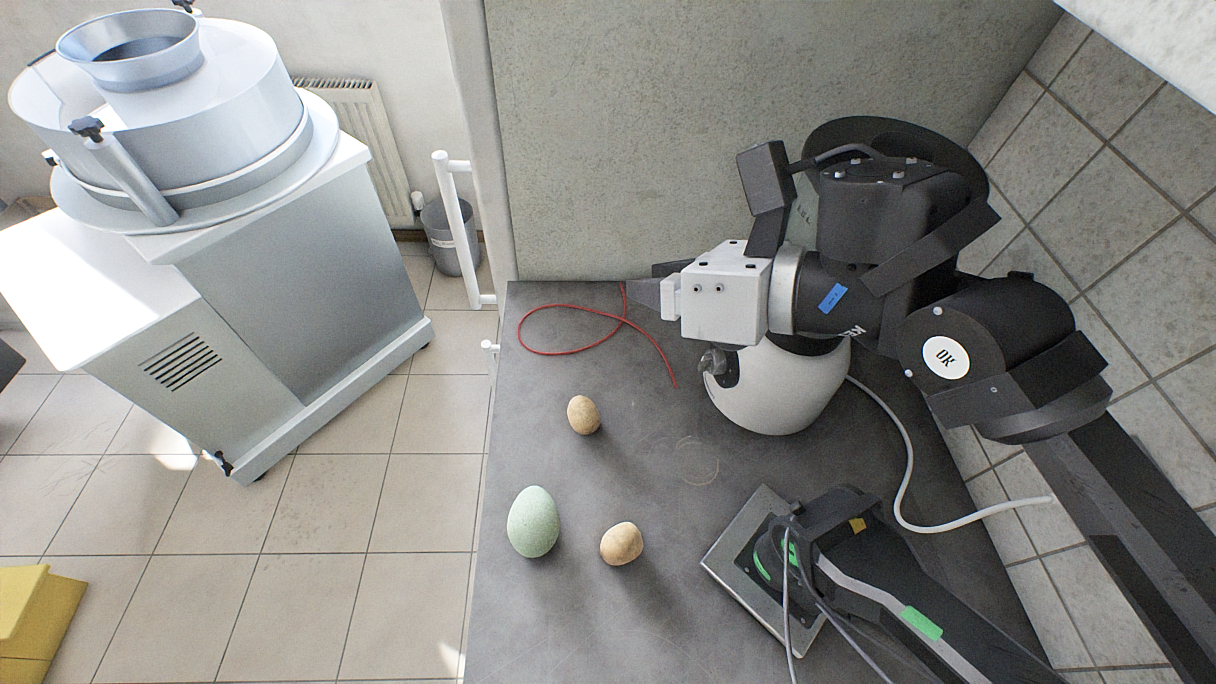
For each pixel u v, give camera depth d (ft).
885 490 2.033
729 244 1.284
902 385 2.338
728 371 2.001
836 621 1.348
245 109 3.191
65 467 5.008
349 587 4.431
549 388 2.277
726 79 1.816
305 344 4.490
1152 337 1.392
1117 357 1.481
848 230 0.930
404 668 4.087
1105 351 1.514
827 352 1.824
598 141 2.012
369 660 4.113
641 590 1.788
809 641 1.662
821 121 1.955
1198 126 1.291
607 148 2.038
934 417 2.230
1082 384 0.729
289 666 4.074
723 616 1.746
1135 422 1.433
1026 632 1.741
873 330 1.010
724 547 1.833
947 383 0.843
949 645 1.103
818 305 1.033
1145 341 1.409
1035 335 0.764
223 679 4.010
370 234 4.414
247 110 3.204
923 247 0.837
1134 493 0.716
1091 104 1.558
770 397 1.925
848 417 2.229
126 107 3.161
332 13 4.746
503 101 1.870
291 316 4.214
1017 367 0.740
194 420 4.009
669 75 1.801
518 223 2.355
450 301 6.442
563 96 1.858
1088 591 1.562
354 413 5.452
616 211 2.305
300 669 4.064
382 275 4.784
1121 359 1.470
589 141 2.011
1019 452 1.805
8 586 3.845
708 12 1.636
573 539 1.886
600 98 1.867
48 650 4.024
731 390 2.052
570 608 1.748
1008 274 0.863
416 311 5.458
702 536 1.905
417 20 4.806
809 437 2.166
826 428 2.194
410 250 6.978
